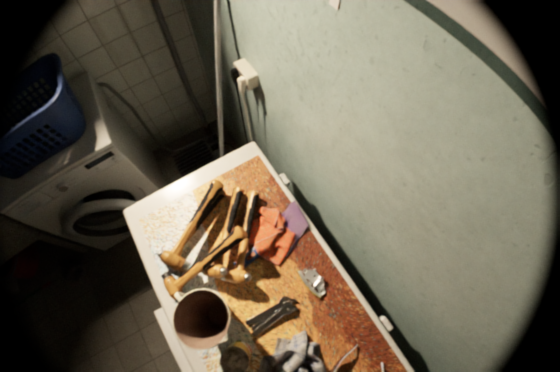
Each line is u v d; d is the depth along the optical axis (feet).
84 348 4.658
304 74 2.000
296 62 2.007
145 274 5.267
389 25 1.100
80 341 4.709
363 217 2.377
